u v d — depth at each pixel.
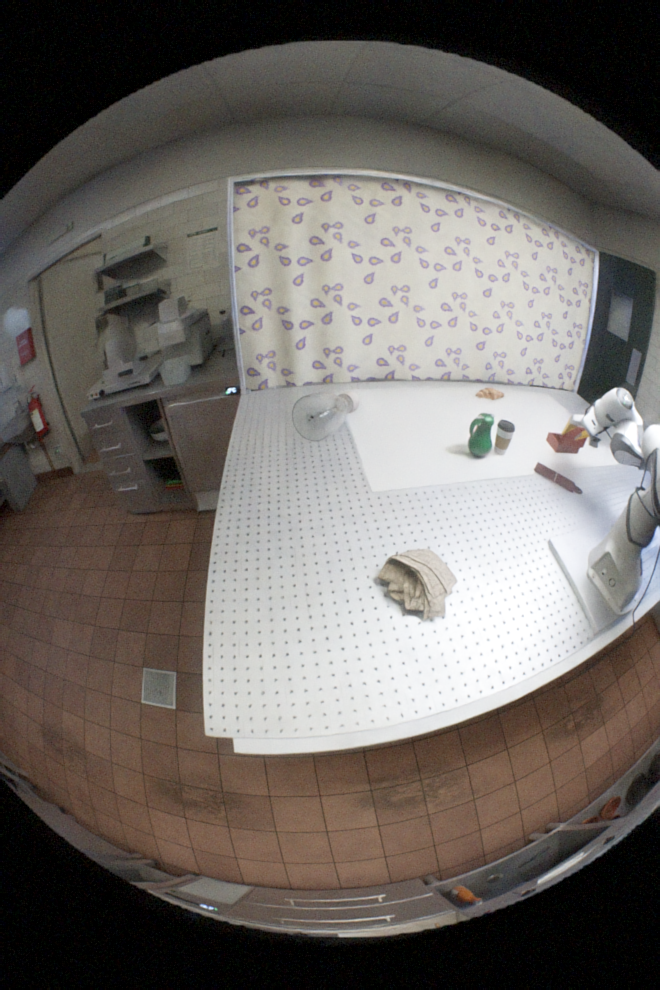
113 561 1.647
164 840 0.416
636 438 0.596
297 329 1.190
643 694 0.811
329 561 0.693
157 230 1.249
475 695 0.453
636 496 0.470
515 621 0.560
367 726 0.426
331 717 0.440
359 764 0.930
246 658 0.518
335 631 0.570
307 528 0.763
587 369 2.095
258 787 0.812
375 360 1.354
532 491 0.859
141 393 1.385
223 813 0.667
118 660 1.168
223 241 1.452
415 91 0.406
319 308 1.156
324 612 0.600
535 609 0.574
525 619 0.560
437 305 1.200
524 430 1.124
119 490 1.689
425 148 1.052
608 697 0.916
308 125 0.881
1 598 1.163
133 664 1.174
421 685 0.481
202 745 0.932
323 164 1.157
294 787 0.831
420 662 0.516
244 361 1.256
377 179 0.777
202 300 1.700
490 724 1.010
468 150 1.015
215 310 1.771
